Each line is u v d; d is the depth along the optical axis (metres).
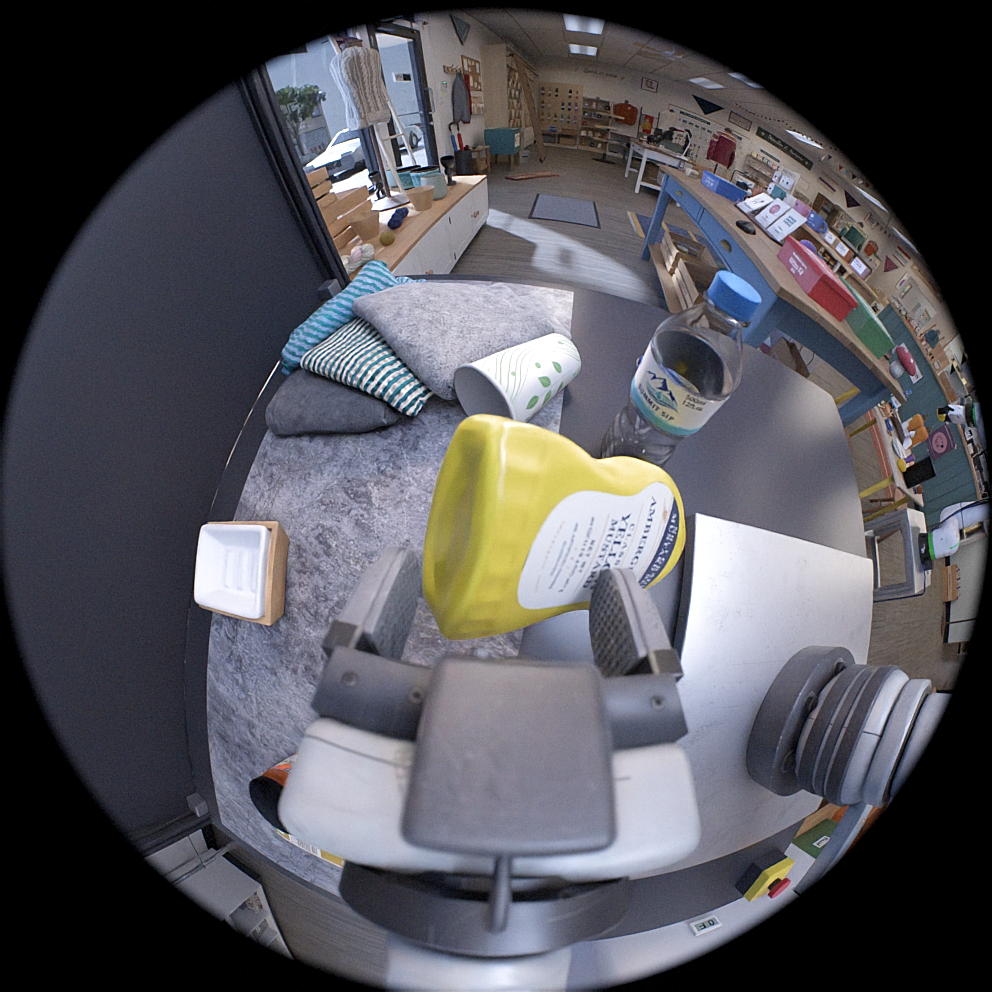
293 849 0.145
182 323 0.168
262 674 0.224
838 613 0.190
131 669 0.133
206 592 0.213
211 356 0.228
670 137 1.304
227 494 0.288
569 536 0.111
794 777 0.105
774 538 0.227
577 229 1.661
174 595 0.222
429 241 1.018
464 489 0.111
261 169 0.132
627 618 0.093
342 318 0.270
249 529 0.220
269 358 0.327
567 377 0.264
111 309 0.072
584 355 0.318
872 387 0.393
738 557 0.225
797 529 0.245
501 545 0.093
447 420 0.296
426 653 0.233
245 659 0.229
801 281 0.356
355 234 0.969
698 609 0.215
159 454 0.190
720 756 0.166
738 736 0.170
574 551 0.115
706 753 0.171
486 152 2.046
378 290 0.273
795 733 0.125
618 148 3.301
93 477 0.105
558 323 0.326
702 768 0.165
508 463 0.091
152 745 0.119
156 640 0.183
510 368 0.226
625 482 0.126
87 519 0.100
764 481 0.265
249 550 0.241
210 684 0.216
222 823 0.138
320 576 0.255
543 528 0.101
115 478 0.134
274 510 0.277
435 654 0.233
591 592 0.134
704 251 1.169
